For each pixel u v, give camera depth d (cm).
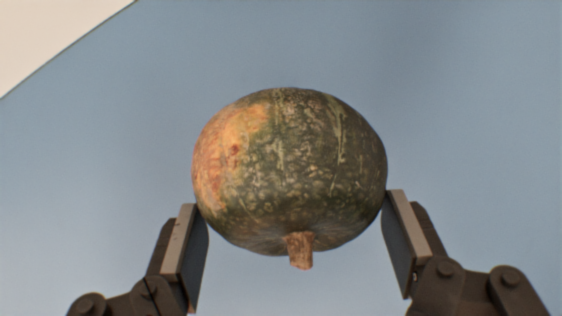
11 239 36.7
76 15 29.7
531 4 32.3
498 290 9.5
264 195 10.6
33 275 37.1
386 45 33.3
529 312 8.8
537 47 32.8
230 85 34.1
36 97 34.7
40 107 34.8
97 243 36.4
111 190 35.6
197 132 34.7
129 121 34.7
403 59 33.4
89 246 36.5
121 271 36.7
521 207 34.8
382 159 12.3
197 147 12.2
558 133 33.8
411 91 33.7
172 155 35.0
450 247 35.4
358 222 12.2
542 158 34.1
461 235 35.3
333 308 36.5
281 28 33.3
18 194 36.0
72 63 34.2
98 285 37.0
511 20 32.6
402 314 36.4
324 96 11.8
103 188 35.6
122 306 10.4
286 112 10.9
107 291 37.0
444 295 9.6
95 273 36.8
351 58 33.5
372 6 32.8
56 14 27.7
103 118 34.8
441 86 33.6
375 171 11.9
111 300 10.6
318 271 36.1
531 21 32.5
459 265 10.4
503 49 32.9
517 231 35.1
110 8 32.0
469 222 35.1
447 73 33.4
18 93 34.7
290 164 10.5
